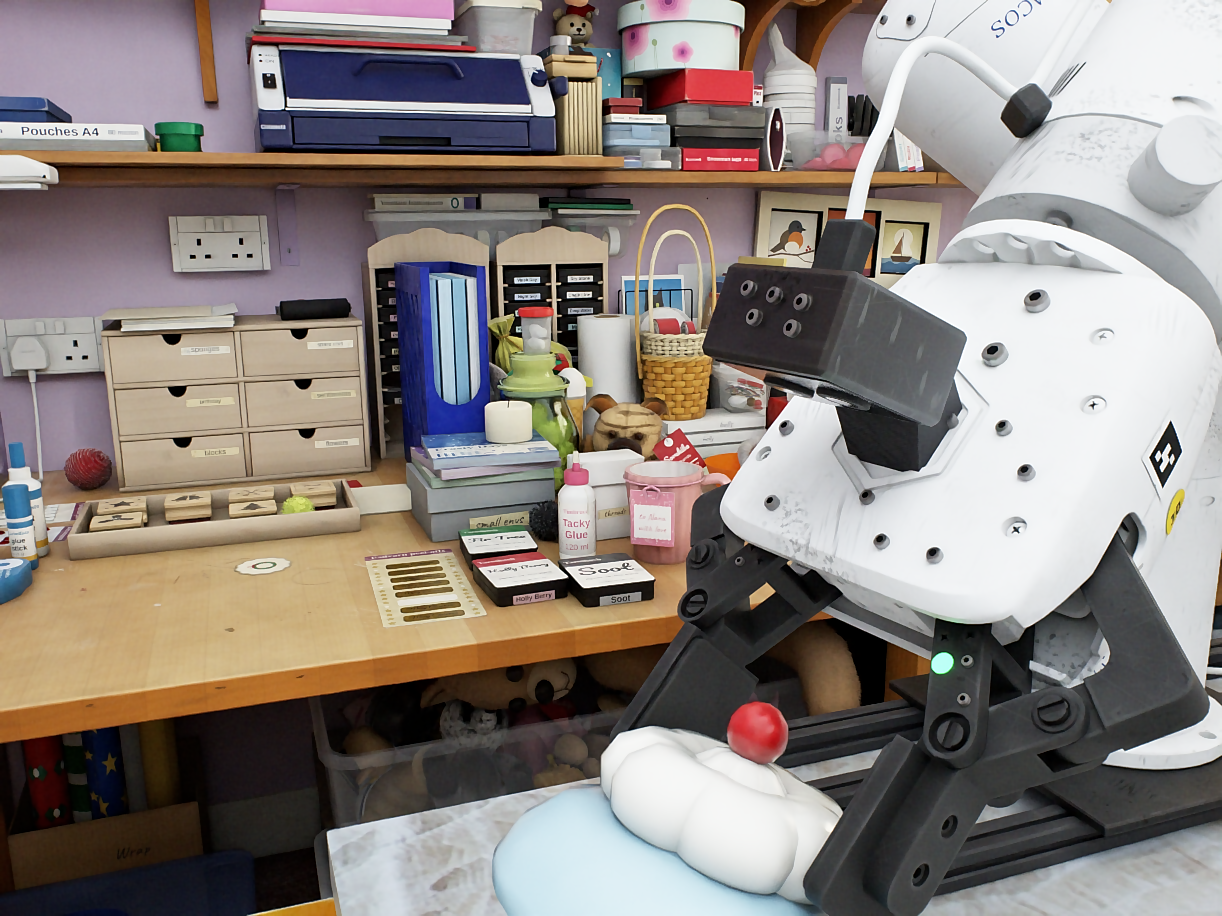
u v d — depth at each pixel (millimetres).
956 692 230
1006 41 345
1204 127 248
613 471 1253
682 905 219
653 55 1674
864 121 1772
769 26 1840
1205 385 252
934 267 300
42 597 1095
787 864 227
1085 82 286
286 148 1427
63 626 1014
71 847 1494
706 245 1974
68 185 1534
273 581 1136
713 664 292
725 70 1685
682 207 1657
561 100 1627
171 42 1611
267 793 1907
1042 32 345
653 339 1662
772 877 226
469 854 534
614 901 220
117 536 1226
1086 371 242
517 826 253
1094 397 238
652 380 1681
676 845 232
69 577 1157
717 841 225
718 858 225
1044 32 345
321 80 1441
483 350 1487
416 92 1475
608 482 1254
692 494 1163
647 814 233
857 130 1774
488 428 1332
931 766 229
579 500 1168
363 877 516
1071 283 261
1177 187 247
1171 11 281
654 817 232
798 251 2025
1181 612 554
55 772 1504
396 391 1716
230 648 957
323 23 1462
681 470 1221
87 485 1530
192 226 1641
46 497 1504
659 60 1671
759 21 1806
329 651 947
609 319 1688
